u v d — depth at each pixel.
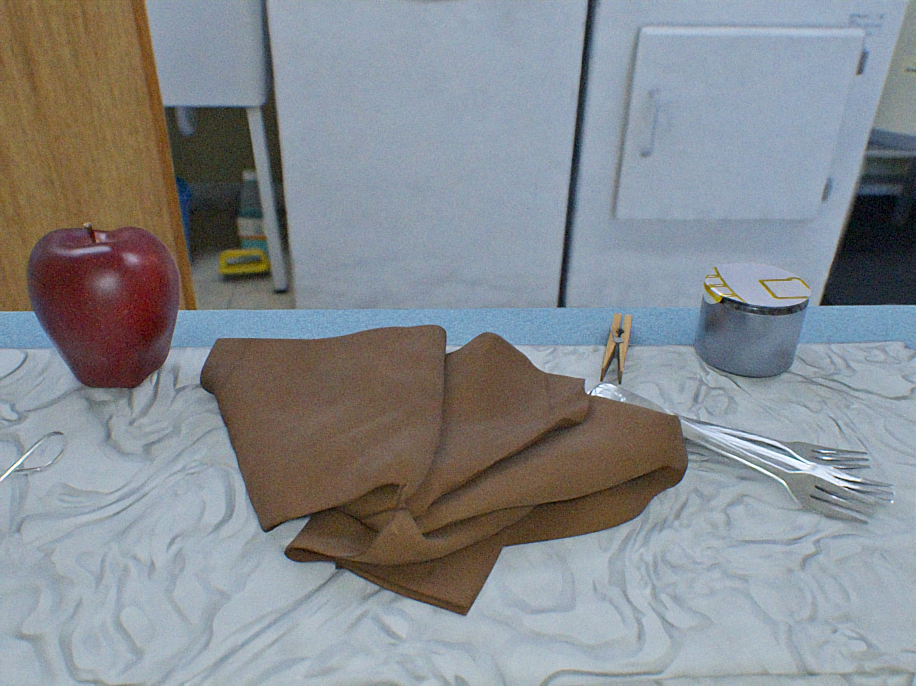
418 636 0.344
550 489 0.384
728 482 0.428
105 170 1.376
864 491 0.416
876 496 0.421
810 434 0.462
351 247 2.098
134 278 0.439
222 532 0.392
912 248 2.671
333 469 0.391
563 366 0.513
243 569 0.373
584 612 0.356
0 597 0.357
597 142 1.980
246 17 1.933
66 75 1.275
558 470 0.391
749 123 1.931
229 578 0.368
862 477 0.424
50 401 0.473
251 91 2.035
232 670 0.329
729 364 0.504
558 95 1.916
